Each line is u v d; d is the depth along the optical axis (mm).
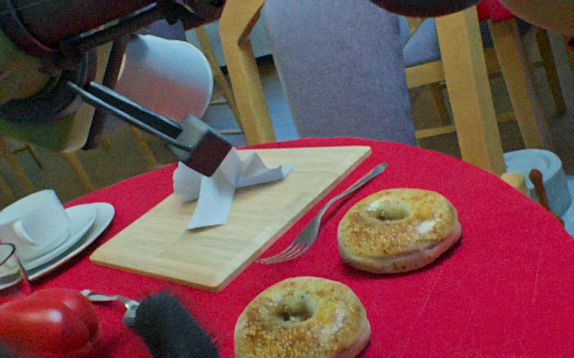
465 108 808
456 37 786
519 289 419
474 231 497
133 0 246
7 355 363
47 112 340
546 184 1424
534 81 1902
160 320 402
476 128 808
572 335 368
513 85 1608
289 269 558
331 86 931
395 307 452
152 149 4192
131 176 3826
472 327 405
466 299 430
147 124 345
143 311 406
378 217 522
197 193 766
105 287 679
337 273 521
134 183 971
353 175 678
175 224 724
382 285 482
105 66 374
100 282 696
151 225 752
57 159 5078
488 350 383
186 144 342
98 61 363
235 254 597
